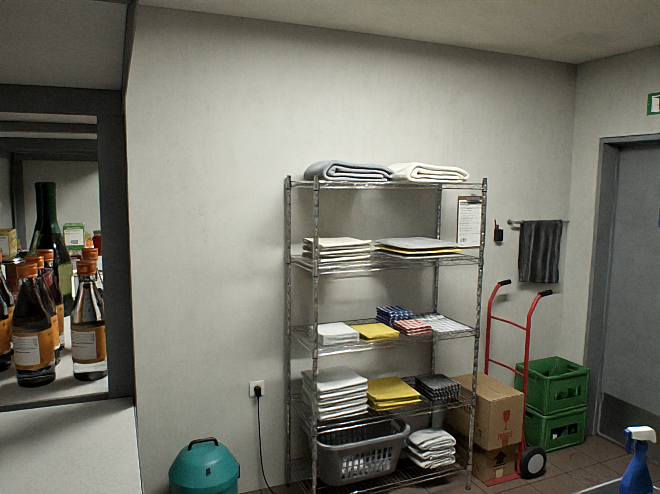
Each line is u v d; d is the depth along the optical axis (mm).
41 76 606
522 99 3352
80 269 795
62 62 534
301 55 2755
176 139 2564
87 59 522
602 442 3527
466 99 3186
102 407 718
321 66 2805
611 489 1482
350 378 2763
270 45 2685
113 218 723
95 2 353
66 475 547
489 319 3322
